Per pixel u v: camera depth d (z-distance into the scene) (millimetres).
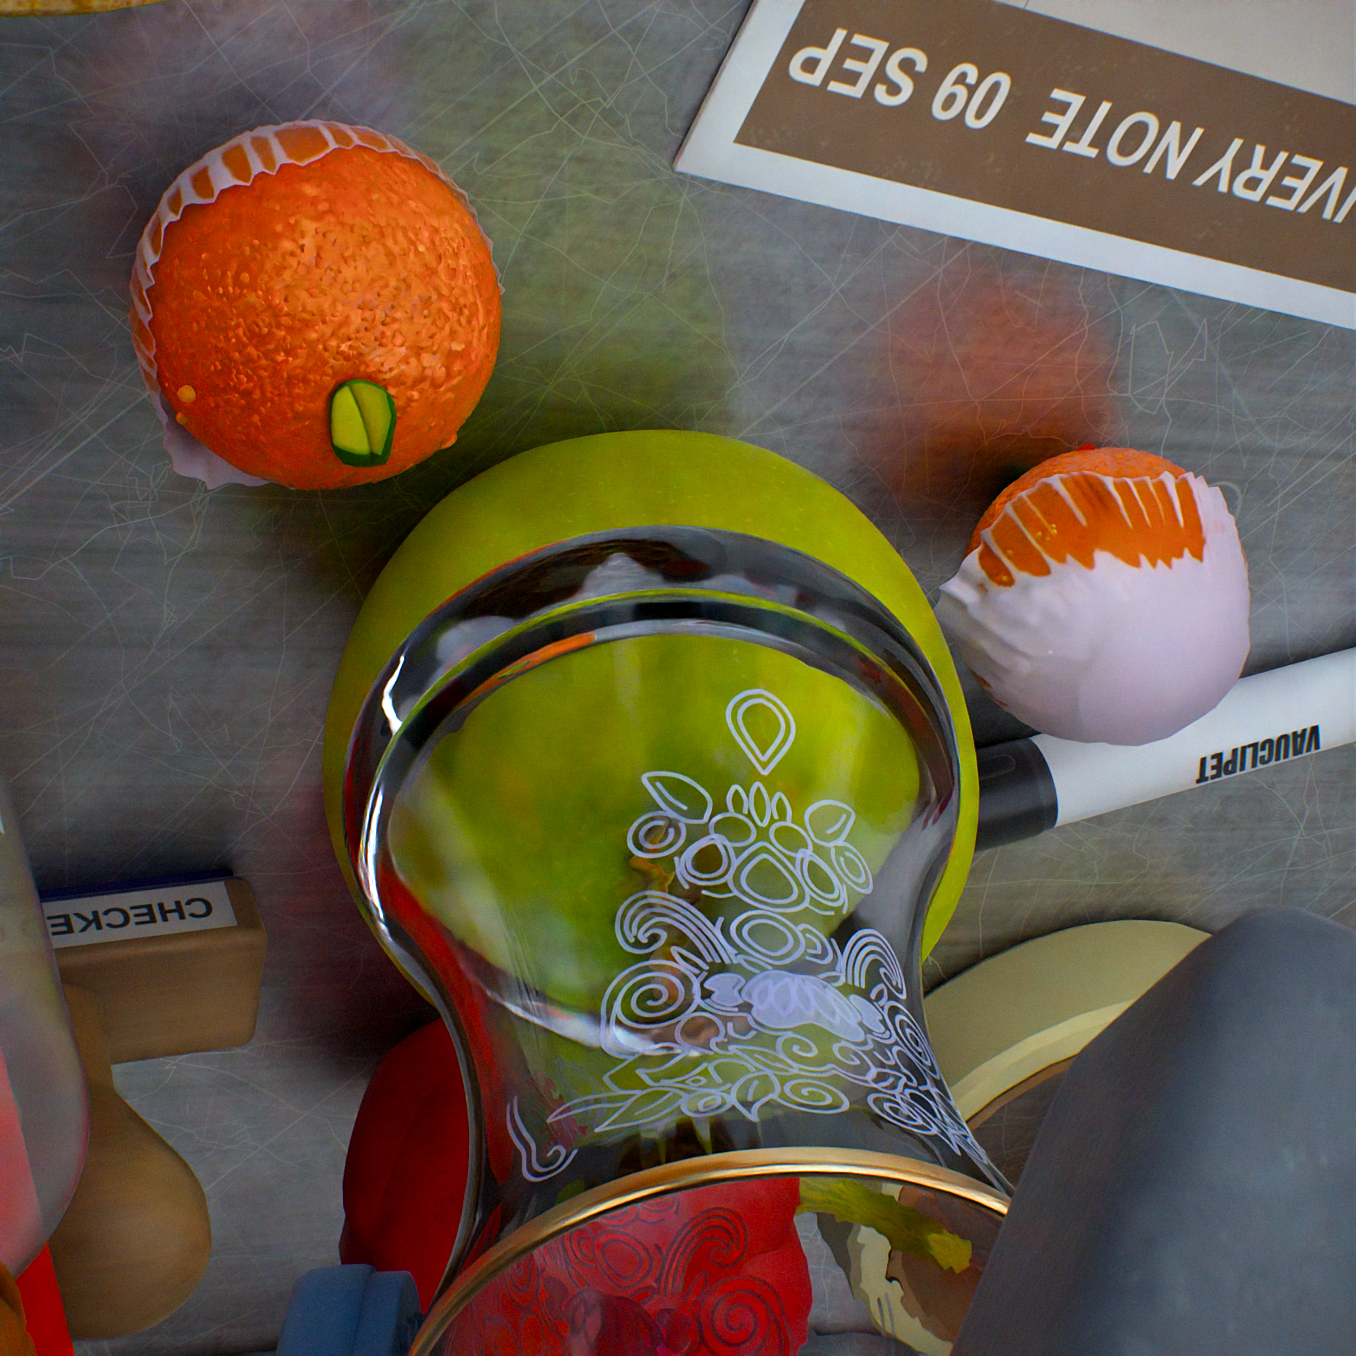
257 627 431
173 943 446
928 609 393
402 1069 483
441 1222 462
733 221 410
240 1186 521
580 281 407
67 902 448
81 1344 537
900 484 457
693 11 383
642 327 417
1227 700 509
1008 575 438
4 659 418
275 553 422
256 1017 464
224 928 450
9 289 376
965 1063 539
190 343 354
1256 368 467
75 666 424
